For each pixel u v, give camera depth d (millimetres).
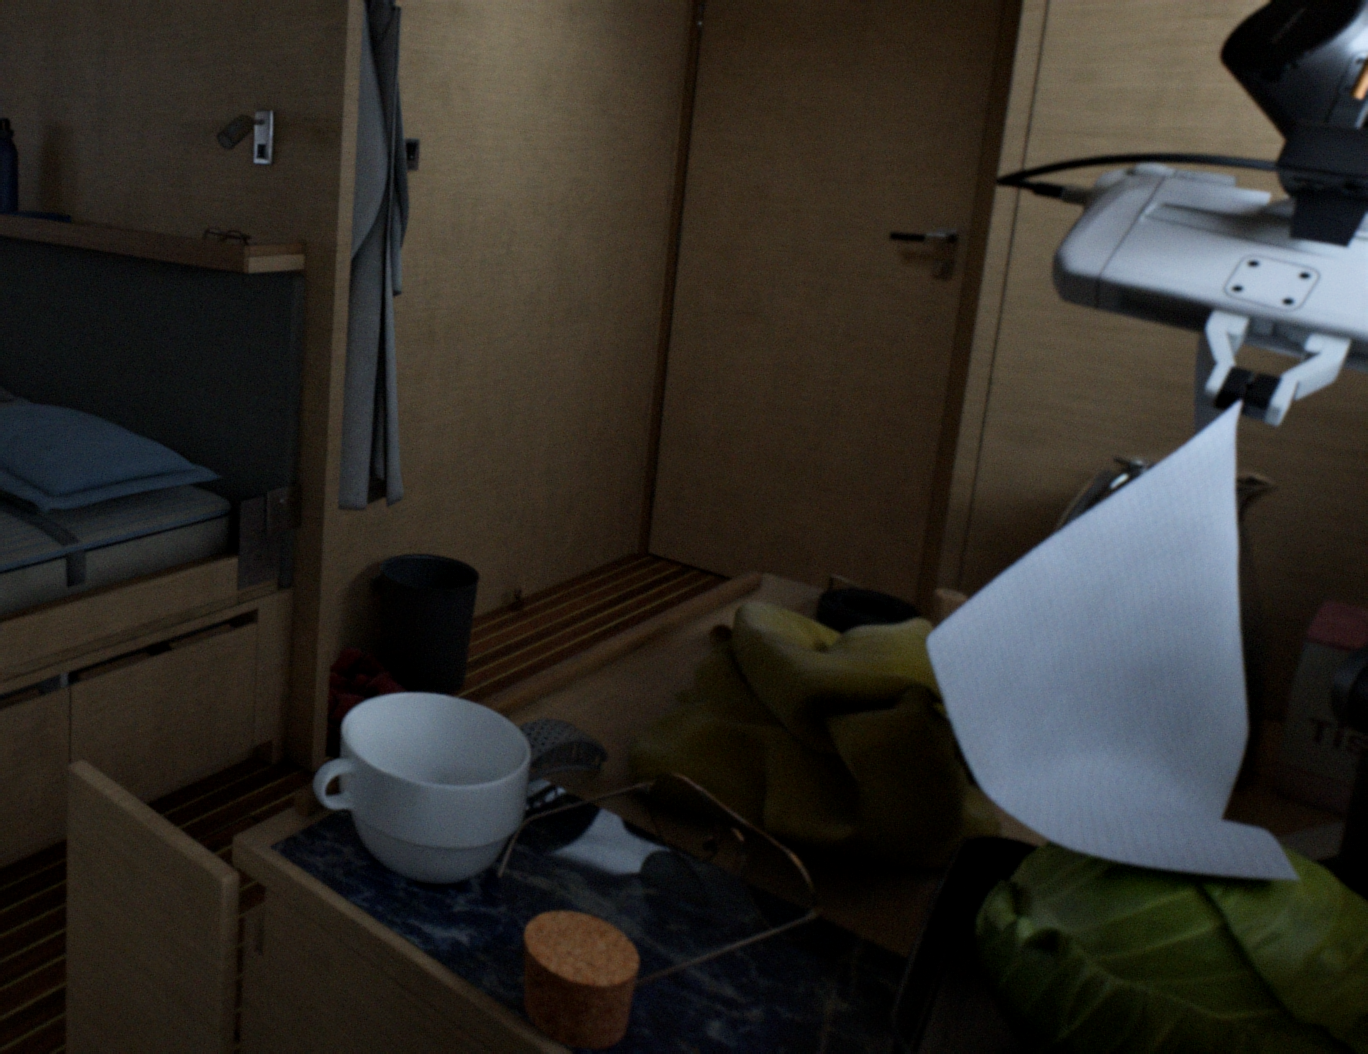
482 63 2829
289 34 2226
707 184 3431
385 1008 687
